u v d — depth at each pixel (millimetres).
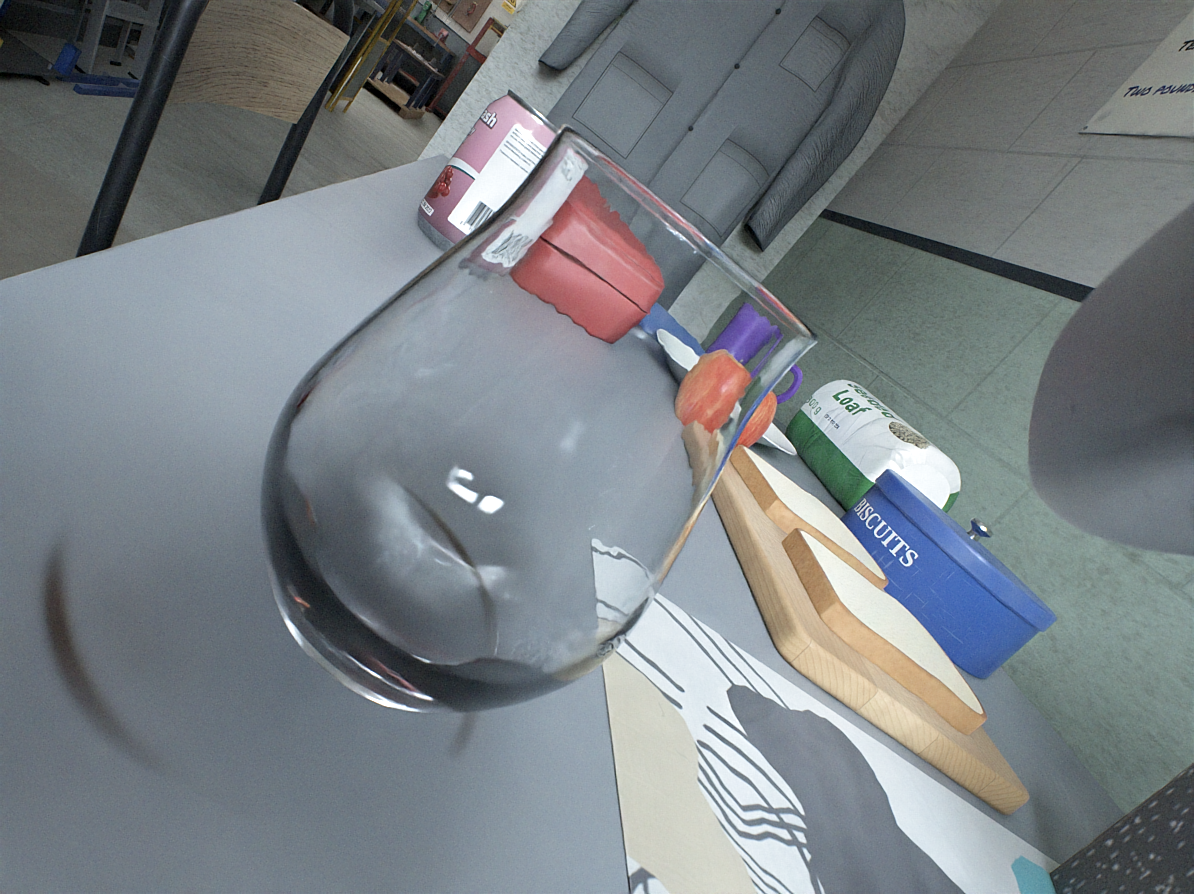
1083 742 690
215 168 2865
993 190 1371
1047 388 61
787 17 1713
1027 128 1397
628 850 174
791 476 831
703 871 186
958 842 311
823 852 232
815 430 1000
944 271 1349
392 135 6867
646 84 1749
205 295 253
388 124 7299
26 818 100
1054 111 1354
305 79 887
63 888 96
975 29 1854
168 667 133
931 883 264
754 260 2041
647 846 179
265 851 118
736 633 335
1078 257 1080
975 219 1364
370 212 502
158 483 168
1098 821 513
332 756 141
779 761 261
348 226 439
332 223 422
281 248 337
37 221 1727
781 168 1841
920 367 1241
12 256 1556
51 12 2712
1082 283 1042
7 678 112
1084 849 344
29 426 155
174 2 578
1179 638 674
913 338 1307
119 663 127
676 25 1716
